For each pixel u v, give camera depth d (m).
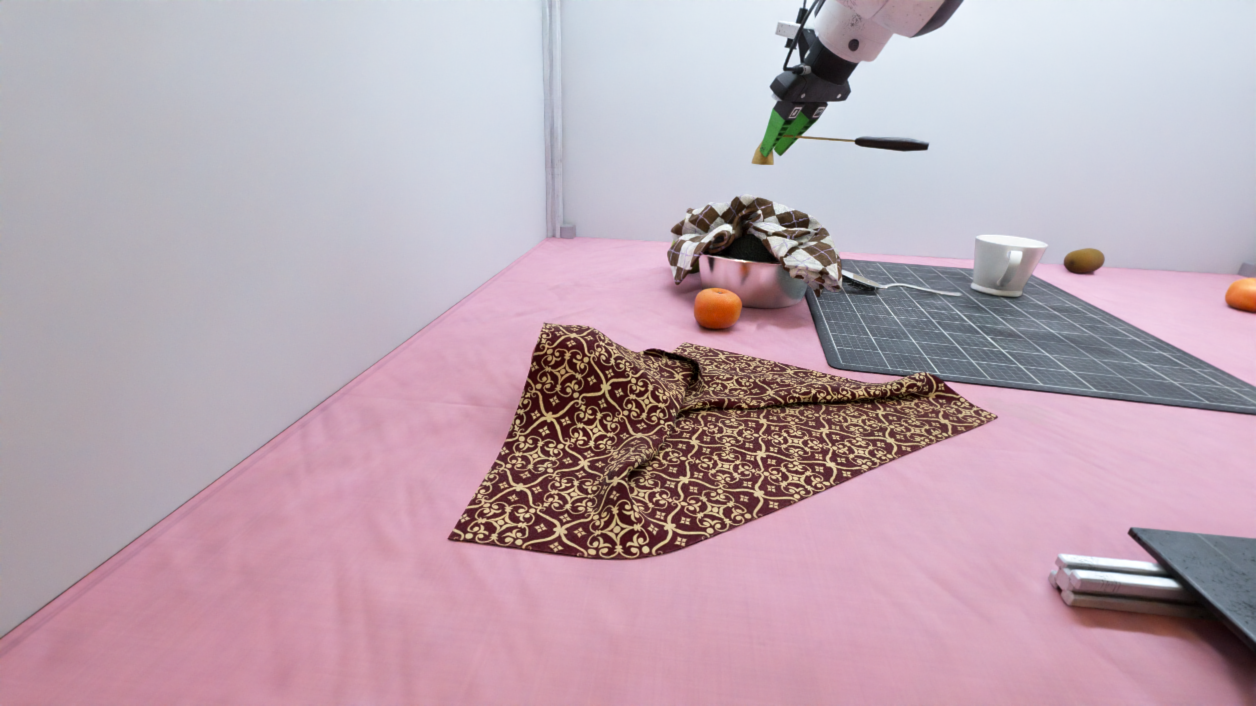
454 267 0.735
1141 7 0.975
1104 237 1.126
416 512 0.350
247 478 0.376
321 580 0.296
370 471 0.389
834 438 0.453
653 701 0.241
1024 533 0.354
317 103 0.444
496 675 0.249
